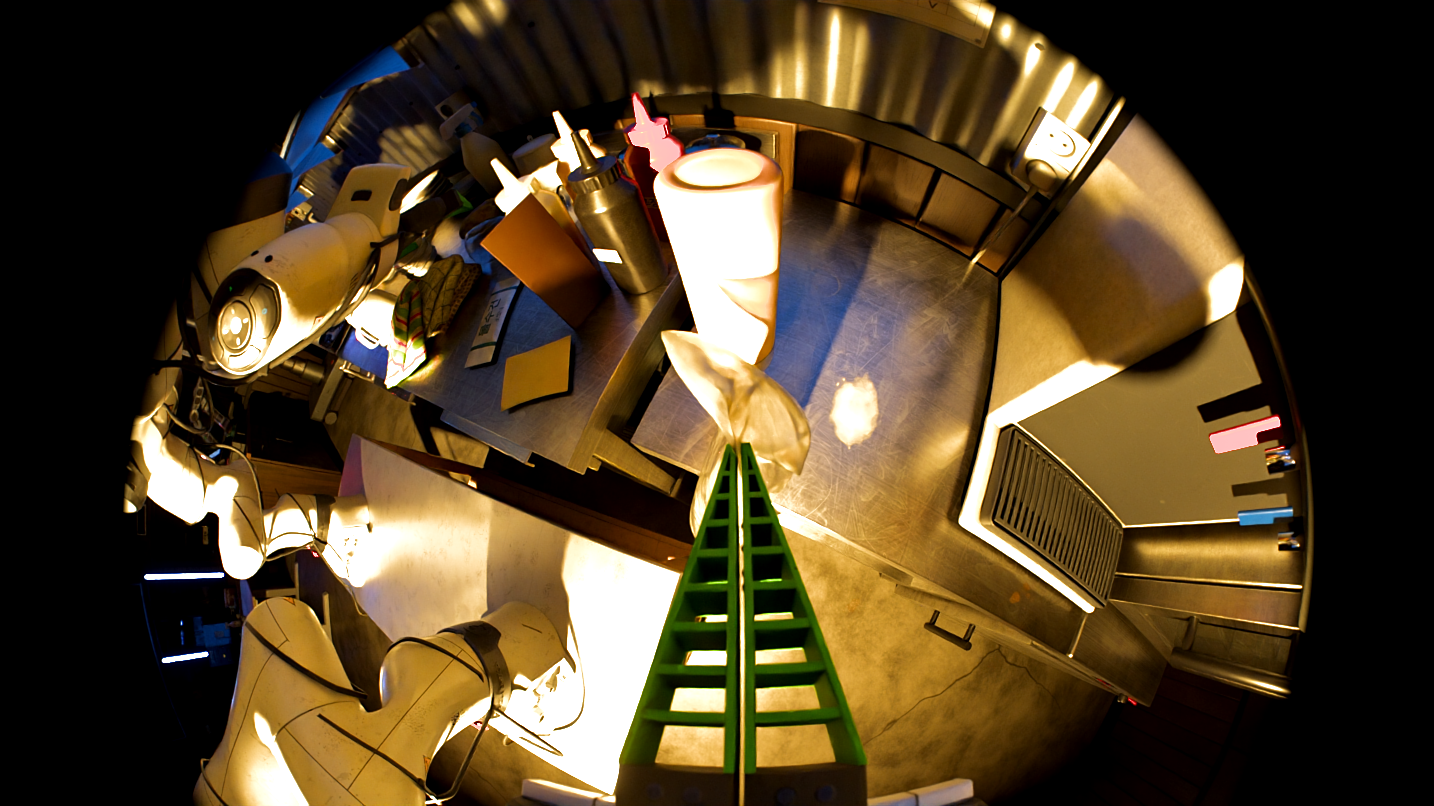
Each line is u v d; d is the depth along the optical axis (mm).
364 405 1465
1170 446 101
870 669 1084
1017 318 251
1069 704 940
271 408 1106
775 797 60
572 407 322
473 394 340
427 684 212
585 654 424
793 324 349
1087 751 875
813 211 350
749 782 63
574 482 1221
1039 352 206
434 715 203
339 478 1362
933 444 329
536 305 335
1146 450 133
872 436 337
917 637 1068
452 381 347
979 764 999
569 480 1224
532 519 438
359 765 102
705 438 356
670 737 1154
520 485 1024
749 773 64
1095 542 243
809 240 350
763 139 274
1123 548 253
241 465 165
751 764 65
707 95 209
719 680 87
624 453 464
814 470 343
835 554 1112
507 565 441
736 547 107
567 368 316
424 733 181
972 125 114
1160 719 464
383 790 107
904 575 828
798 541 1127
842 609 1104
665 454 360
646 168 199
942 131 148
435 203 141
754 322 213
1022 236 228
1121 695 302
